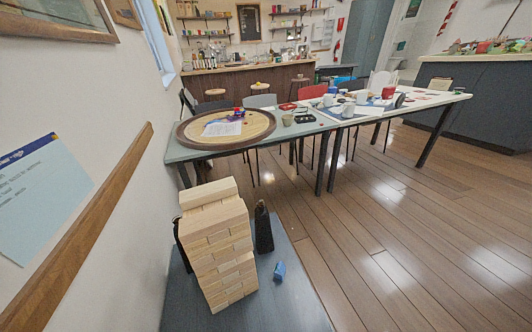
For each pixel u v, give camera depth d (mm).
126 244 565
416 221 1451
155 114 1138
